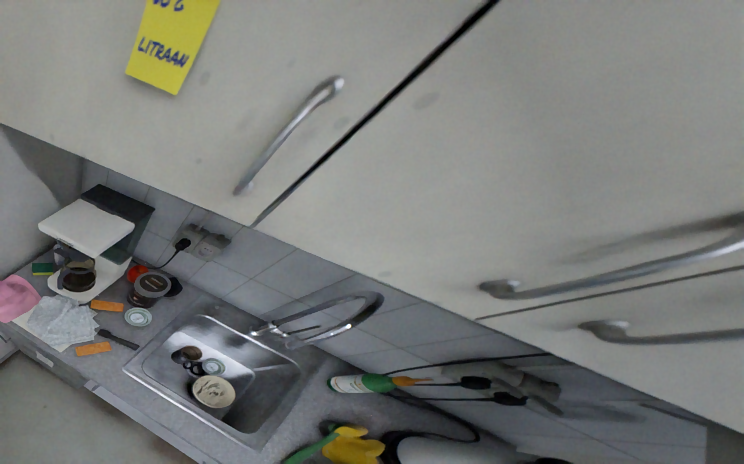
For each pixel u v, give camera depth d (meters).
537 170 0.184
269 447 0.665
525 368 0.489
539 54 0.152
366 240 0.278
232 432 0.678
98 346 0.767
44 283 0.881
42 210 0.761
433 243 0.248
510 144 0.182
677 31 0.129
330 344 0.745
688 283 0.186
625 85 0.146
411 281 0.285
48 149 0.601
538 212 0.198
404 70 0.182
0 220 0.673
